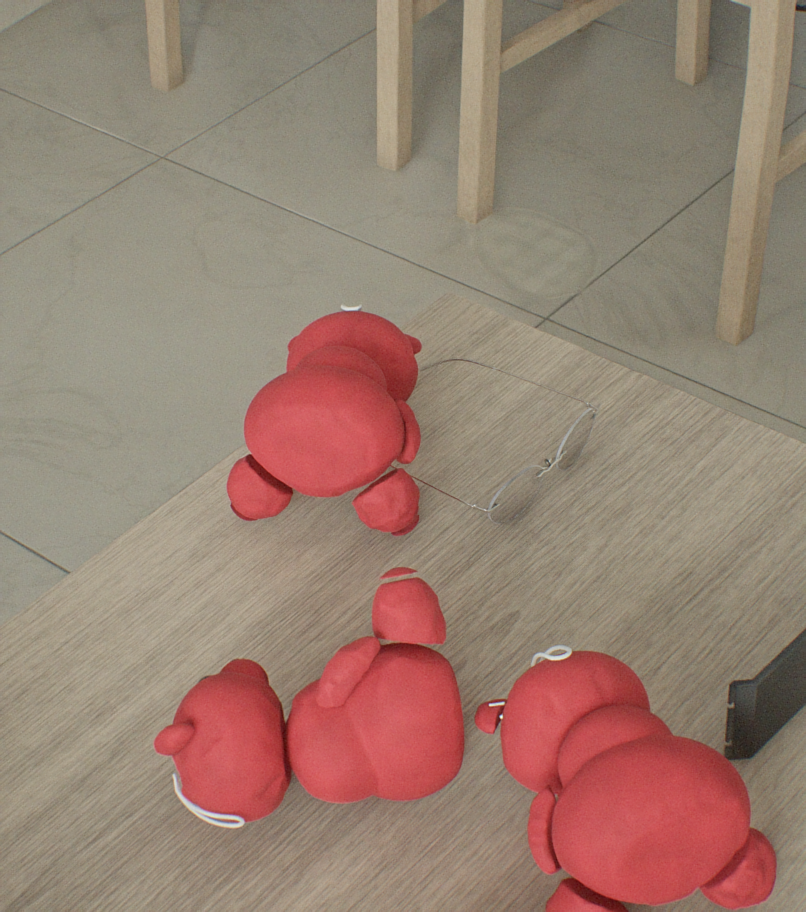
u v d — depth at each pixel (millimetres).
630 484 1264
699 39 2529
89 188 2447
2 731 1125
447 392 1349
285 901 1022
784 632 1154
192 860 1046
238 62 2681
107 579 1220
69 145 2531
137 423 2075
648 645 1152
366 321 1273
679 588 1187
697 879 956
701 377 2086
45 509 1975
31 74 2685
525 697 1018
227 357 2158
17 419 2091
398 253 2299
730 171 2403
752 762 1078
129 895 1030
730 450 1285
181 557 1232
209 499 1274
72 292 2271
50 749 1113
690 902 1008
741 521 1231
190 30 2761
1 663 1168
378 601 1029
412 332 1405
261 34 2741
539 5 2765
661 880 949
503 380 1356
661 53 2639
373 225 2349
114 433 2064
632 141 2467
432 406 1338
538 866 1031
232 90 2622
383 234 2332
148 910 1022
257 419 1199
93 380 2138
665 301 2197
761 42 1936
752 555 1207
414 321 1416
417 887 1024
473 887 1023
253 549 1235
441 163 2450
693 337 2142
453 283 2246
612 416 1319
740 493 1252
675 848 942
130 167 2481
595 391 1341
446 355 1382
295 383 1195
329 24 2754
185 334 2195
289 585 1207
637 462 1281
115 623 1189
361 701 1013
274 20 2772
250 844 1052
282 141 2512
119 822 1069
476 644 1160
